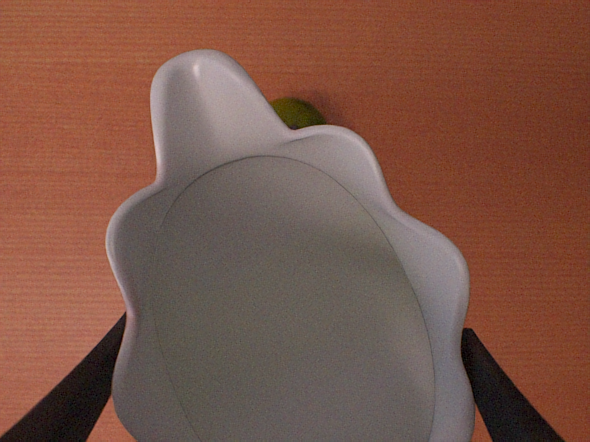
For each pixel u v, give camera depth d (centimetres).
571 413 46.9
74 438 8.3
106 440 44.4
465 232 46.7
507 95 47.1
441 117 46.7
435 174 46.6
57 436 7.8
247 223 16.7
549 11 47.6
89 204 44.7
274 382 15.6
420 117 46.6
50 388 44.2
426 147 46.6
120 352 9.9
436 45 46.8
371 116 46.4
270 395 15.4
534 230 47.0
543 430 8.3
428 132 46.6
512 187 47.0
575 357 47.0
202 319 15.9
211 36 45.7
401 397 14.6
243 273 16.7
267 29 46.0
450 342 10.7
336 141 11.2
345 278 16.5
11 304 44.2
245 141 12.7
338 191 15.3
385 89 46.5
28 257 44.3
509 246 46.9
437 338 11.2
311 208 16.5
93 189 44.8
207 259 16.4
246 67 45.8
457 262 10.2
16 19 44.7
